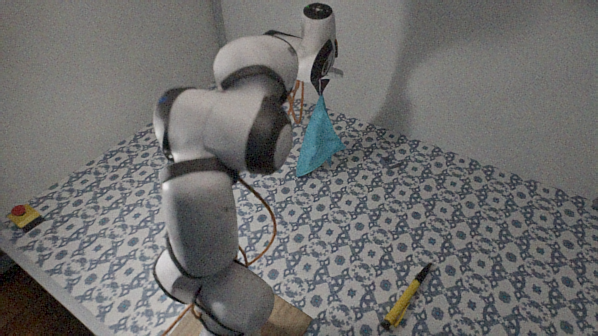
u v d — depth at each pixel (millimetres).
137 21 1299
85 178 1295
